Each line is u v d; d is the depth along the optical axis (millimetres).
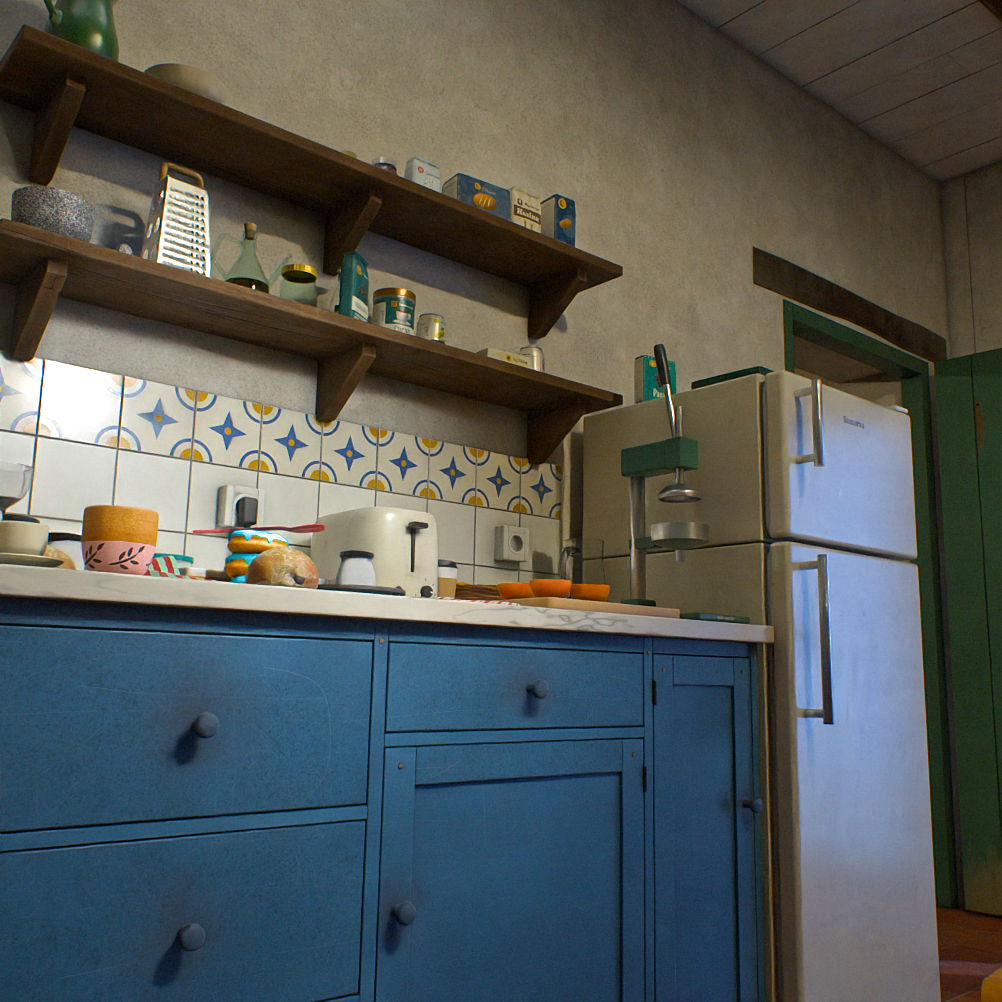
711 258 3123
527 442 2507
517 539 2413
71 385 1789
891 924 2153
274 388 2065
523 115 2646
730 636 1961
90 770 1178
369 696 1439
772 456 2129
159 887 1214
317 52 2236
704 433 2276
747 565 2142
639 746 1792
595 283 2539
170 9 2012
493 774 1569
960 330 4124
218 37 2076
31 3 1832
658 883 1782
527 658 1644
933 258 4148
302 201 2129
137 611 1236
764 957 1951
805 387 2186
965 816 3569
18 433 1724
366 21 2339
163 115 1810
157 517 1286
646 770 1787
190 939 1197
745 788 1975
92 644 1197
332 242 2156
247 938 1278
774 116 3467
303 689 1371
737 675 2002
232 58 2092
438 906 1481
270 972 1292
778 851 2000
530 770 1619
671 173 3040
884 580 2307
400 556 1827
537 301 2548
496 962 1538
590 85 2839
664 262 2966
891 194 3970
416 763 1478
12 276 1707
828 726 2087
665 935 1778
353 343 2018
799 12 3208
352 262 2020
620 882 1729
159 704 1240
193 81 1824
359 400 2199
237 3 2116
